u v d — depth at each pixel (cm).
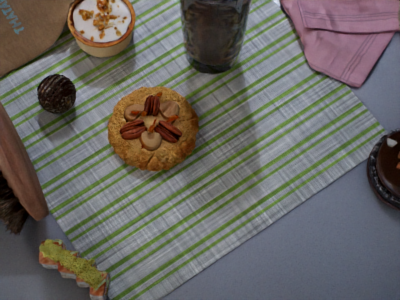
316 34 99.8
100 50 97.9
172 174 94.6
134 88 98.4
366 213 93.6
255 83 98.9
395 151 93.3
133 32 101.1
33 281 90.1
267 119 97.3
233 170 94.9
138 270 90.6
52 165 94.8
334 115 97.6
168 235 92.1
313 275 90.9
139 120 94.8
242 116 97.4
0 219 88.4
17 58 99.2
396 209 93.5
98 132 96.3
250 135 96.5
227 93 98.4
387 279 90.9
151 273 90.5
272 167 95.2
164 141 94.3
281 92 98.6
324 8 102.0
